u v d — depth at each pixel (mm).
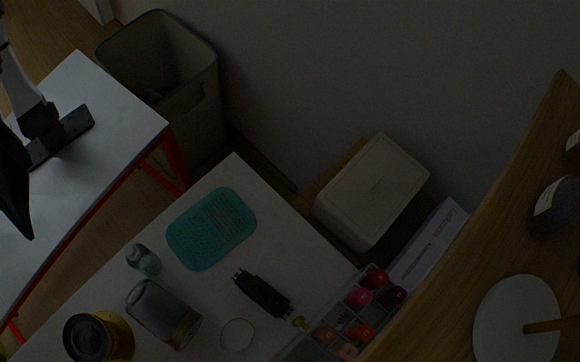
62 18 1809
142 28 1197
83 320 499
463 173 708
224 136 1506
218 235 650
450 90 593
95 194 707
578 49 349
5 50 508
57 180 710
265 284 600
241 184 692
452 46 525
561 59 382
